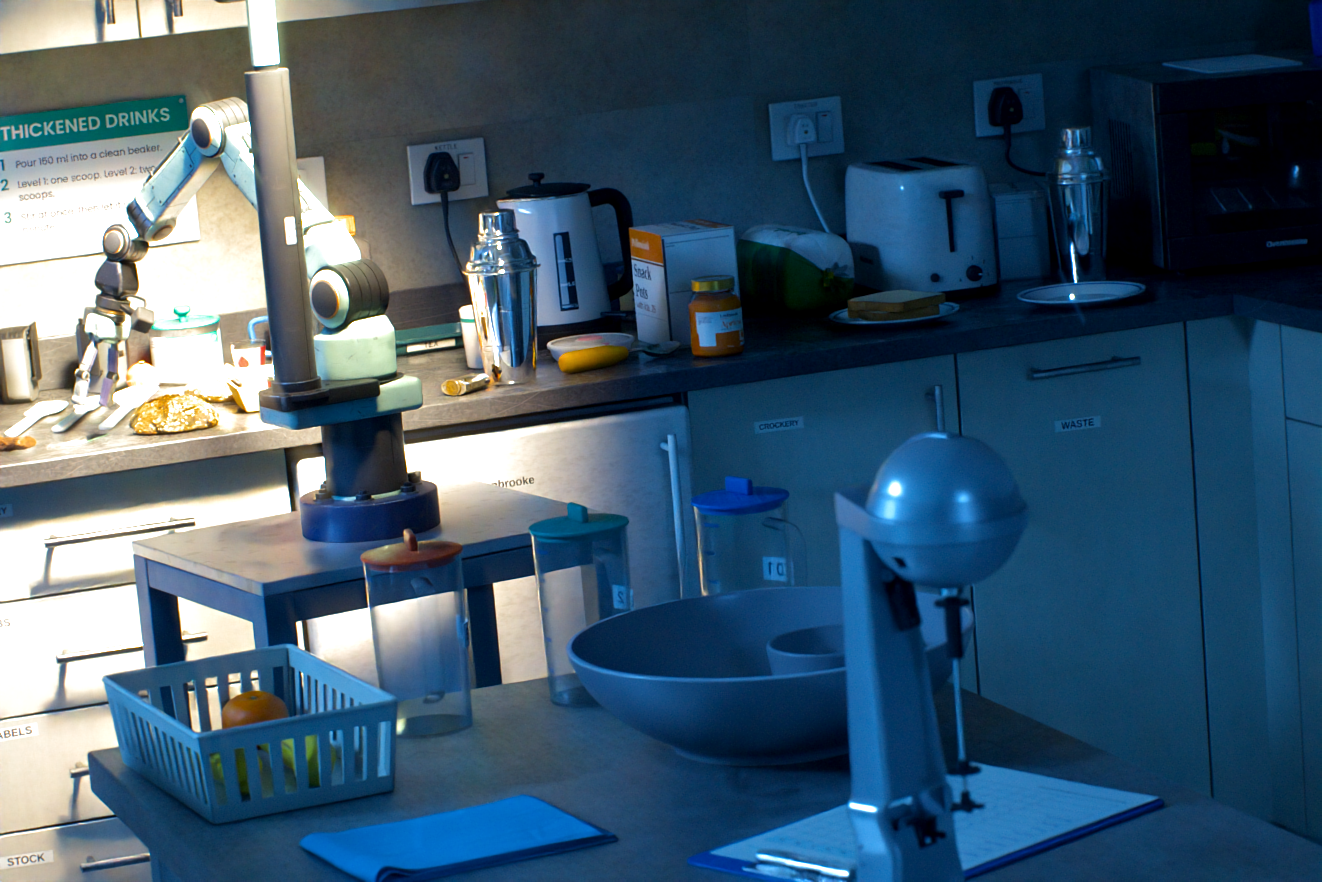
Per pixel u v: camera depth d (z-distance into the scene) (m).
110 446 4.994
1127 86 5.804
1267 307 5.420
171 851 3.280
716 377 5.248
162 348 5.469
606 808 3.239
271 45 4.581
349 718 3.316
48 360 5.532
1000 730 3.386
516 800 3.257
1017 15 6.019
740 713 3.252
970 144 6.019
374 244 5.702
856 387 5.366
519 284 5.194
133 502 5.026
